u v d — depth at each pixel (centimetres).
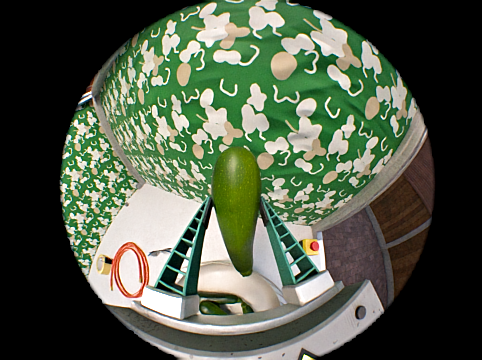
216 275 24.1
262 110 12.4
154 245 26.2
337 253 77.6
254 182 7.1
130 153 27.9
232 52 5.9
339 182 18.2
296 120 12.2
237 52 5.9
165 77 7.9
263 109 12.2
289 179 21.8
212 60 6.9
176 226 34.9
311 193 23.5
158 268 20.4
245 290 21.3
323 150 14.4
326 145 13.5
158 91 9.8
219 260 28.5
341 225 106.3
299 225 40.5
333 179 18.2
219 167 6.8
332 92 7.1
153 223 32.9
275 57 6.0
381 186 10.6
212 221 39.4
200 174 27.6
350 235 92.3
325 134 12.2
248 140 16.9
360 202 16.9
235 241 8.1
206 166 24.4
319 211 29.2
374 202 104.4
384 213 74.5
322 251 30.9
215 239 34.0
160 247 26.6
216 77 9.1
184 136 18.3
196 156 22.4
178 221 36.7
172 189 42.8
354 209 18.7
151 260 21.4
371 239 77.6
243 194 6.8
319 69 5.5
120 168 29.8
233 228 7.5
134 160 31.8
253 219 8.1
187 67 7.3
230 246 8.7
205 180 29.4
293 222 39.7
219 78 9.2
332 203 24.5
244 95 11.0
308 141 14.1
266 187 25.7
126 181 35.5
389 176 8.3
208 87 10.3
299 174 20.0
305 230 38.6
